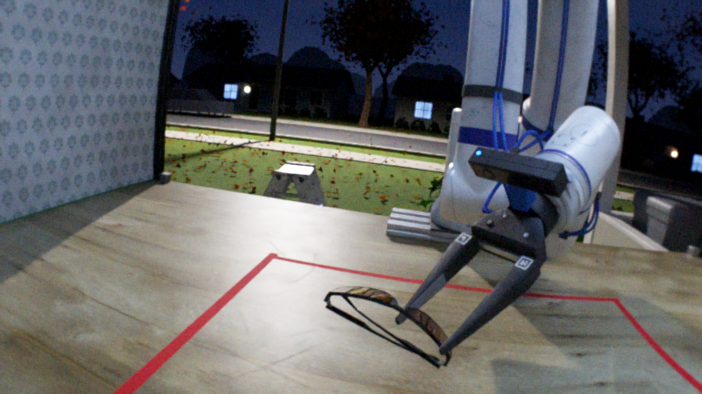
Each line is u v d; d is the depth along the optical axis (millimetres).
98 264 596
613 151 489
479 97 600
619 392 364
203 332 475
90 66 879
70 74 809
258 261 734
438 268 461
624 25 2055
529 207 447
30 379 287
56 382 295
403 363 462
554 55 698
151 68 1156
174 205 1015
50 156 788
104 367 348
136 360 381
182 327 476
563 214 446
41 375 296
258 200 1174
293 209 1121
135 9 1003
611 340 495
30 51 655
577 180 448
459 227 931
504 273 786
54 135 793
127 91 1063
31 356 317
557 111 766
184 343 441
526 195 435
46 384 287
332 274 716
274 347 469
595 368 425
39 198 761
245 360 432
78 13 776
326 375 425
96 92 927
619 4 2035
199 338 459
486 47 586
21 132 676
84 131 907
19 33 614
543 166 396
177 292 566
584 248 992
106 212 869
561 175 382
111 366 355
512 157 433
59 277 511
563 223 455
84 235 703
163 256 687
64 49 764
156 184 1213
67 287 491
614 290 695
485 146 601
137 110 1129
